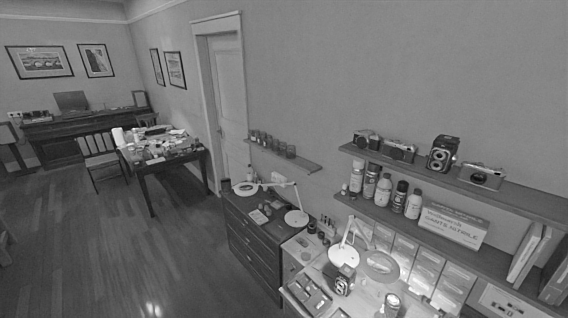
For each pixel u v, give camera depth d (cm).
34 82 399.5
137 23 405.0
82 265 232.8
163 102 423.5
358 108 126.8
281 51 158.9
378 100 117.0
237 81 233.5
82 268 229.6
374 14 106.8
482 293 105.9
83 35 420.4
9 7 357.7
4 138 373.7
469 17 83.0
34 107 408.9
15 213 308.2
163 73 373.9
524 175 83.9
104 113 443.2
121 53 463.8
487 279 84.7
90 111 428.6
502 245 94.9
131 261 236.7
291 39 149.0
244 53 191.9
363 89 121.4
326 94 140.4
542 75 74.0
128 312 190.8
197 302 197.9
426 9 91.7
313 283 127.7
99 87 458.2
